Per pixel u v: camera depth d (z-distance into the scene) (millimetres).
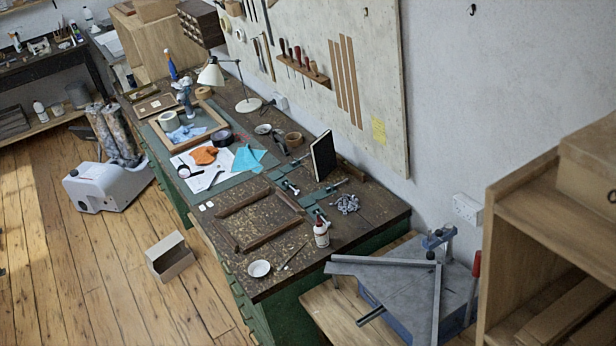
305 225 2143
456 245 1982
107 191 3796
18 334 3114
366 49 1872
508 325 882
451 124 1682
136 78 4535
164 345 2864
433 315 1644
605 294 857
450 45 1519
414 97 1801
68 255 3667
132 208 4010
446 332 1734
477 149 1620
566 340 839
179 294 3167
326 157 2355
